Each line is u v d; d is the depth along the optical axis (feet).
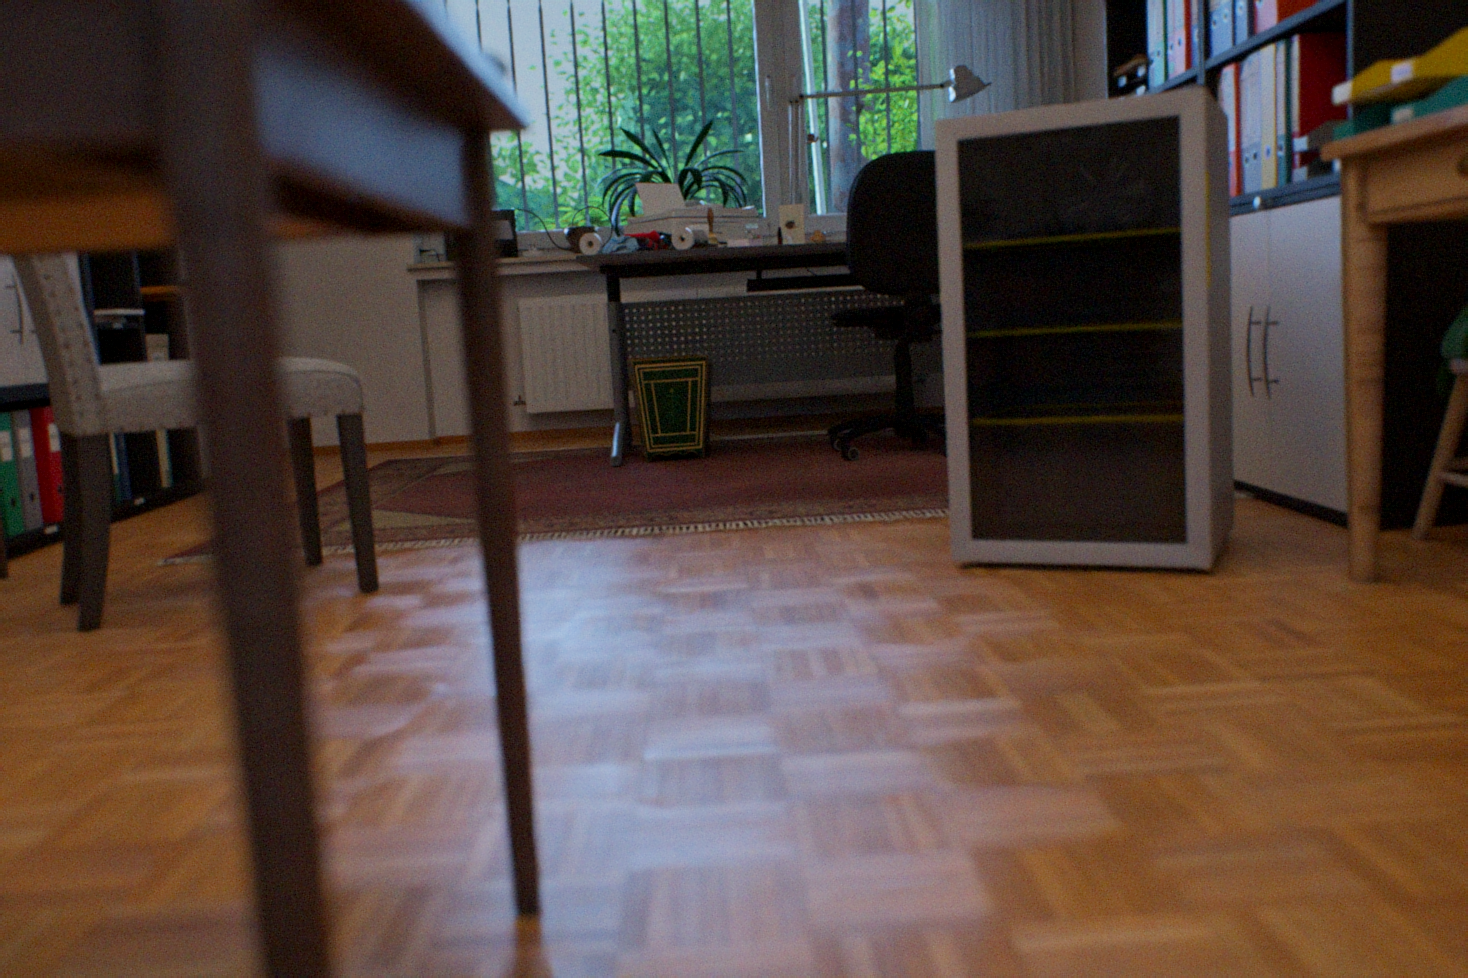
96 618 8.215
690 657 6.716
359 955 3.673
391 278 19.958
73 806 5.030
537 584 8.881
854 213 14.128
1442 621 6.555
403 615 8.141
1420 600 7.008
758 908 3.820
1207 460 7.815
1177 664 6.073
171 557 10.777
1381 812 4.246
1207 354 7.735
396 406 20.191
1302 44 9.588
